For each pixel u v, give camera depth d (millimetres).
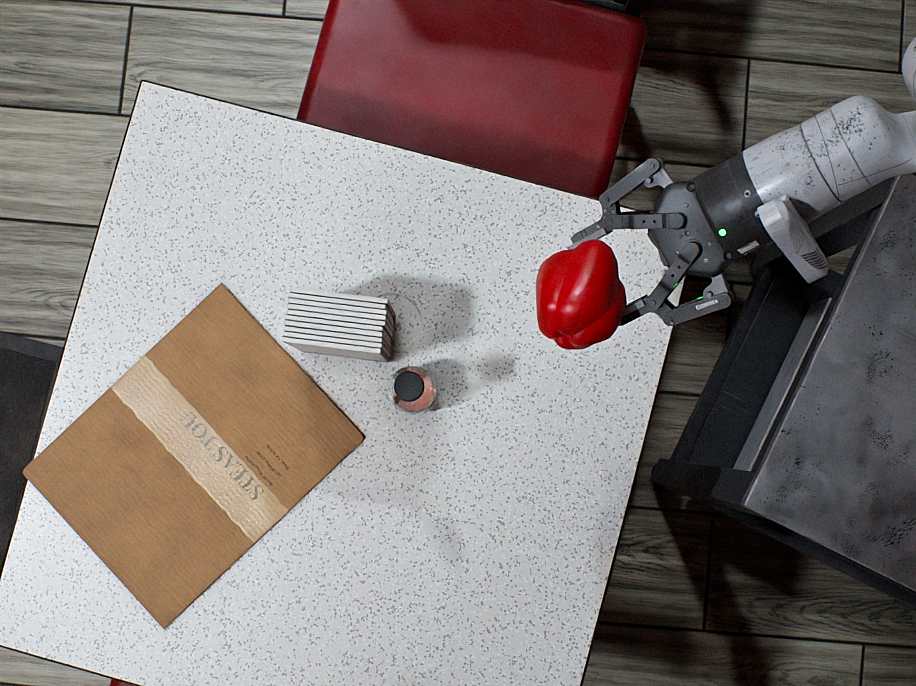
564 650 1326
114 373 1346
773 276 1969
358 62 1647
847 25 2139
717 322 2103
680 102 2129
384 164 1362
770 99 2129
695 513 2083
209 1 2141
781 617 2069
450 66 1646
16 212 2115
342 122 1641
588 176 1636
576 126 1641
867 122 991
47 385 2090
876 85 2131
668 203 1078
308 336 1185
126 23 2138
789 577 2073
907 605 1986
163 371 1343
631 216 1086
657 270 1354
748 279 2108
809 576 2073
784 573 2074
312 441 1337
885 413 1399
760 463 1408
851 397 1400
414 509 1336
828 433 1397
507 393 1345
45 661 2063
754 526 1942
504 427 1342
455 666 1325
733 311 2104
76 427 1338
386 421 1343
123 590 1330
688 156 2123
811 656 2064
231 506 1332
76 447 1337
